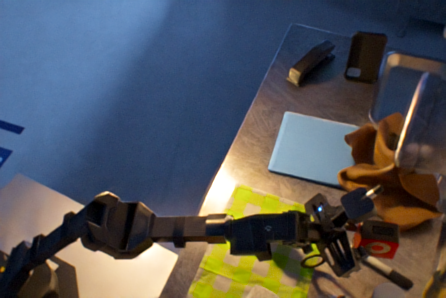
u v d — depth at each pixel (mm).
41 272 1400
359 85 1620
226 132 2689
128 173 2573
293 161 1476
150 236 1143
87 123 2725
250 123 1553
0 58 2950
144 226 1153
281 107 1581
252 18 3092
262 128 1544
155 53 2963
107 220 1151
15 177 1645
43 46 2993
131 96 2811
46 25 3074
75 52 2970
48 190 1621
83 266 1498
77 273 1488
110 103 2789
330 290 1300
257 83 2848
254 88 2831
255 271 1323
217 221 1127
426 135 413
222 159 2608
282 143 1506
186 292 1300
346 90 1611
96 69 2907
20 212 1585
